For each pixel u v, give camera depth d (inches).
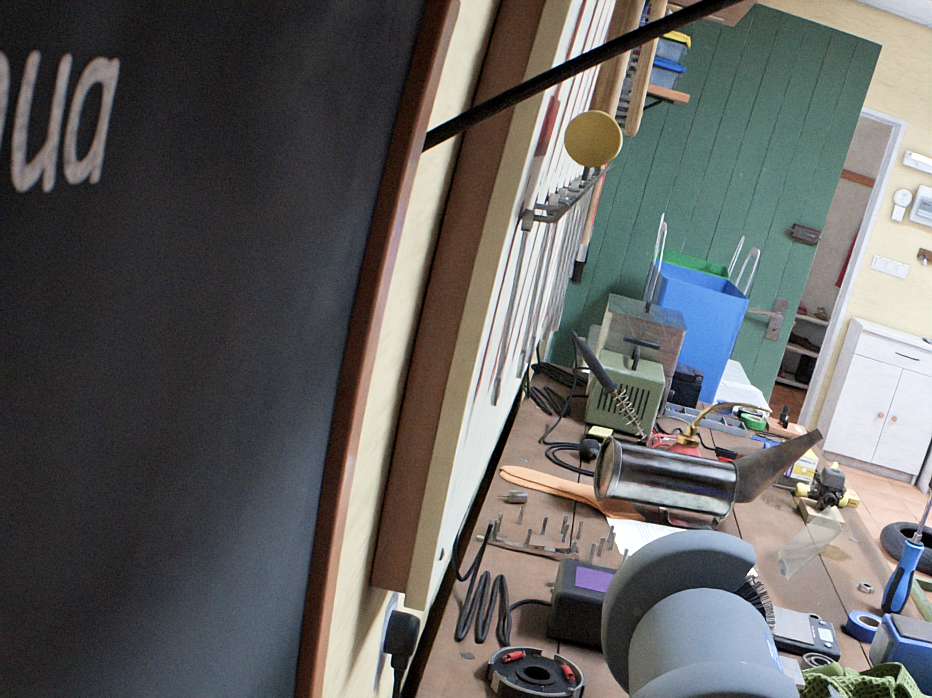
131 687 8.99
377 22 11.27
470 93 21.50
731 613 35.85
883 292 251.39
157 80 6.17
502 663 43.49
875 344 242.74
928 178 240.99
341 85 10.76
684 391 95.97
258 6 7.48
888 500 238.44
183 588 10.08
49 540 6.56
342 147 11.71
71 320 6.07
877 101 231.76
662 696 29.07
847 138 137.55
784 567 39.65
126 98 5.80
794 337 329.51
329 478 16.26
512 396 46.54
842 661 55.80
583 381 95.01
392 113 13.70
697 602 36.24
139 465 8.07
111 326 6.76
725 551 38.51
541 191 29.57
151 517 8.66
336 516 16.56
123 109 5.82
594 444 73.61
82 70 5.09
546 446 74.24
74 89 5.08
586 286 140.37
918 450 255.03
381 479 24.58
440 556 27.06
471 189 22.83
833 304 332.26
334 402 15.59
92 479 7.12
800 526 75.02
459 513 30.84
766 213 140.29
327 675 22.77
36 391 5.83
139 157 6.33
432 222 21.93
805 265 144.30
